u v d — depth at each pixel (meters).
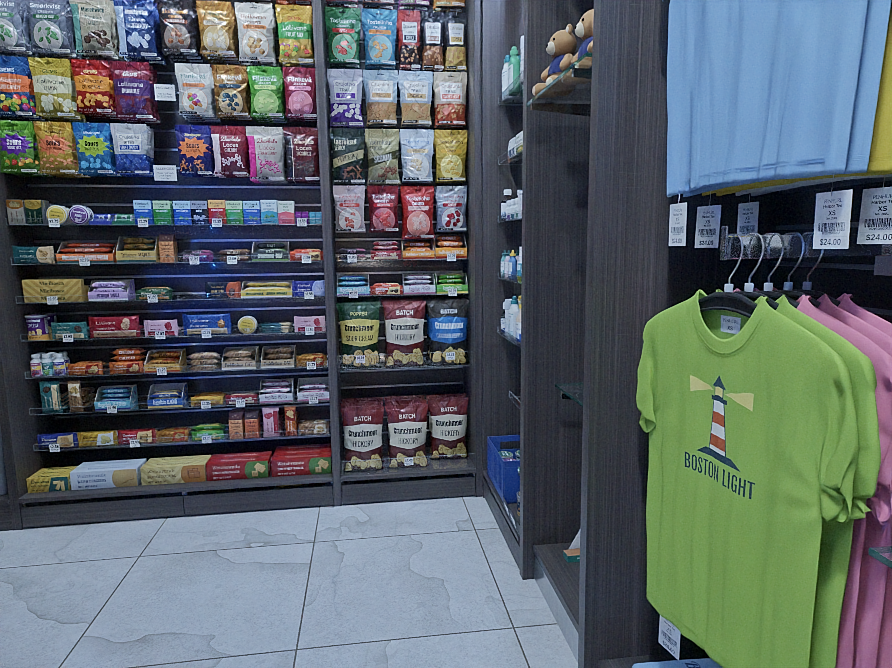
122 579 2.067
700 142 1.068
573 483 1.997
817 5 0.827
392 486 2.628
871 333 0.891
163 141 2.589
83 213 2.429
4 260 2.376
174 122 2.584
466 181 2.668
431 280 2.744
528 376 1.920
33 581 2.067
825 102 0.822
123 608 1.902
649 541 1.280
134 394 2.613
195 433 2.623
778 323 0.916
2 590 2.018
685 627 1.173
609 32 1.245
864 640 0.931
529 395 1.930
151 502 2.497
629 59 1.258
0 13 2.276
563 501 2.002
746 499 1.004
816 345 0.856
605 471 1.391
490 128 2.436
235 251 2.555
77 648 1.721
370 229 2.583
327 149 2.383
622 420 1.378
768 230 1.357
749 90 0.955
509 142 2.288
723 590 1.064
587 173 1.849
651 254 1.328
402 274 2.715
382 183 2.562
